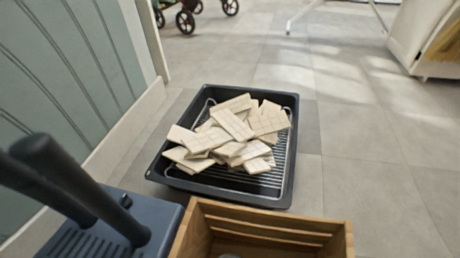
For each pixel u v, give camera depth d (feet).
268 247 1.475
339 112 2.627
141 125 2.467
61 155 0.679
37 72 1.255
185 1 4.716
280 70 3.467
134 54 2.190
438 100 2.789
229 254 1.258
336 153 2.139
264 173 2.000
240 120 2.072
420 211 1.602
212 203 1.105
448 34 2.515
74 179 0.739
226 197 1.505
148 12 2.464
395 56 3.690
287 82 3.180
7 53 1.126
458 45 2.570
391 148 2.145
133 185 1.929
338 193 1.799
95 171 1.797
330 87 3.064
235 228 1.309
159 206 1.479
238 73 3.427
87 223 1.325
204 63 3.764
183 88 3.163
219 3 8.064
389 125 2.419
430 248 1.397
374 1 8.198
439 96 2.866
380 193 1.759
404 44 3.333
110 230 1.331
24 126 1.229
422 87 3.067
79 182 0.762
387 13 6.932
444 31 2.633
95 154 1.783
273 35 4.782
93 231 1.323
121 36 1.940
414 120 2.473
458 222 1.527
